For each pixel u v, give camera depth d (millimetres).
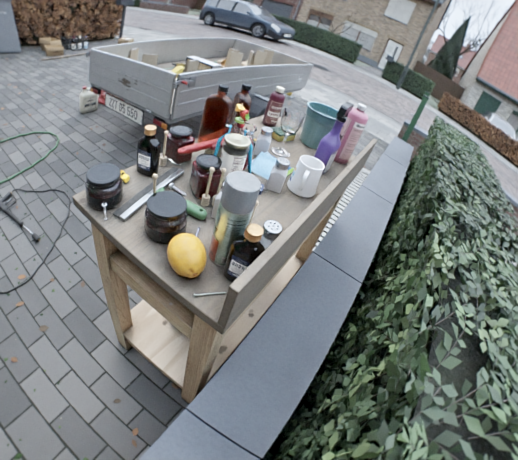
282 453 655
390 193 1798
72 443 798
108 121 2476
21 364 917
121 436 884
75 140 2135
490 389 382
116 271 763
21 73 3019
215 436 623
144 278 729
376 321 788
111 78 1831
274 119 1190
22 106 2365
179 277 577
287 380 791
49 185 1694
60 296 1215
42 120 2250
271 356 835
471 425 362
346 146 1089
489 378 440
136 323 1094
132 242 603
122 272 740
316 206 665
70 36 4363
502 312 603
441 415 338
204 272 603
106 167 630
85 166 1934
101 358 1091
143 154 725
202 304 549
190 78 1643
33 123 2178
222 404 693
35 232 1405
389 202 1710
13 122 2113
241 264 561
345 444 450
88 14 4605
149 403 1028
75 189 1744
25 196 1556
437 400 353
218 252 602
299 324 941
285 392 762
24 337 999
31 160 1812
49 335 1059
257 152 997
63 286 1258
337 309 1026
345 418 509
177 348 1076
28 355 955
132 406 992
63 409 869
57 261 1340
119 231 612
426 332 457
